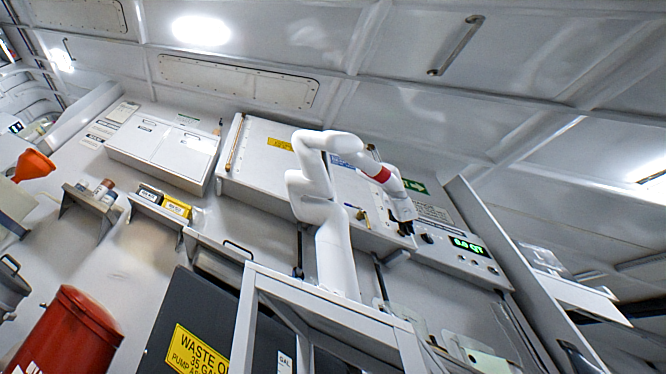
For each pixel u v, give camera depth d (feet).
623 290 4.474
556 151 3.669
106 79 8.444
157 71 6.899
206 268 2.758
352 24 3.913
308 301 1.593
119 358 2.776
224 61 5.571
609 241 4.082
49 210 4.469
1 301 2.503
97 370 2.131
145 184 4.896
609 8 2.593
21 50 10.209
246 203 4.433
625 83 2.846
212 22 5.097
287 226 4.032
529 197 4.254
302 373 1.853
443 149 4.386
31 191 4.858
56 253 3.805
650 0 2.453
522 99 3.408
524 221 4.557
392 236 3.221
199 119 6.753
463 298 3.122
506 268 3.303
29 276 3.540
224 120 6.666
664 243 3.737
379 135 4.793
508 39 3.179
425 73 3.851
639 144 3.202
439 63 3.686
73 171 5.276
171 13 5.449
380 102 4.466
